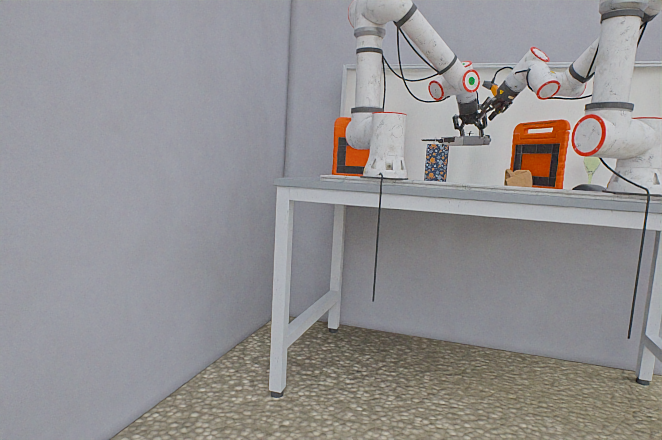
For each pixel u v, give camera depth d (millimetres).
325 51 2401
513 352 2282
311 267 2551
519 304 2250
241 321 2199
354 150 2126
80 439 1295
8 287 1048
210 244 1867
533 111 2084
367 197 1532
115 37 1287
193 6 1617
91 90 1223
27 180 1069
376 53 1596
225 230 1974
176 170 1608
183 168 1646
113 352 1390
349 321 2519
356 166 2133
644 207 1287
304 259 2558
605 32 1243
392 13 1485
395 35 2289
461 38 2201
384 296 2446
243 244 2147
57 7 1104
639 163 1293
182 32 1571
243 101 2025
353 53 2359
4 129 1006
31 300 1107
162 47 1480
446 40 2221
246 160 2101
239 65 1963
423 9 2237
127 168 1377
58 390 1207
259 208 2278
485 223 2257
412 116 2241
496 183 2159
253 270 2275
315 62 2423
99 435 1365
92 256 1278
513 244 2229
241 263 2145
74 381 1256
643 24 1329
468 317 2329
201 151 1746
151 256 1520
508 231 2230
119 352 1415
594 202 1323
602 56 1251
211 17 1730
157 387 1614
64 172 1165
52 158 1128
